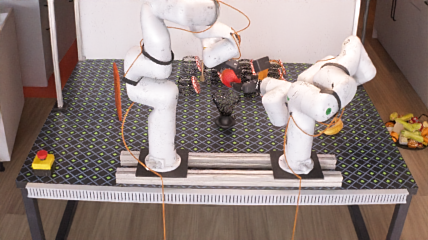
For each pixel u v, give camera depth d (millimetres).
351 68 1772
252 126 2208
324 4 2661
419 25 4080
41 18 3912
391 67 4745
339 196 1820
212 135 2135
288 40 2759
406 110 3993
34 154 1967
